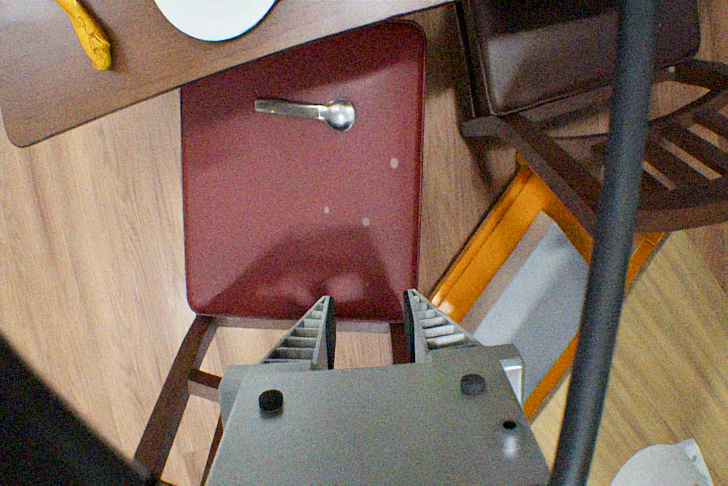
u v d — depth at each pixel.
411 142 0.977
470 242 1.356
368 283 1.020
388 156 0.977
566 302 1.249
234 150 0.972
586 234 1.323
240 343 1.529
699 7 1.358
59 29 0.654
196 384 0.888
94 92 0.671
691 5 0.928
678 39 0.939
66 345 1.531
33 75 0.665
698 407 0.736
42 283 1.495
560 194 0.712
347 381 0.147
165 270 1.489
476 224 1.470
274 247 1.006
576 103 1.000
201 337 0.980
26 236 1.468
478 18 0.942
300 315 1.041
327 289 1.023
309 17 0.657
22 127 0.677
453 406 0.132
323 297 0.251
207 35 0.644
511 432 0.114
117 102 0.674
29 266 1.485
